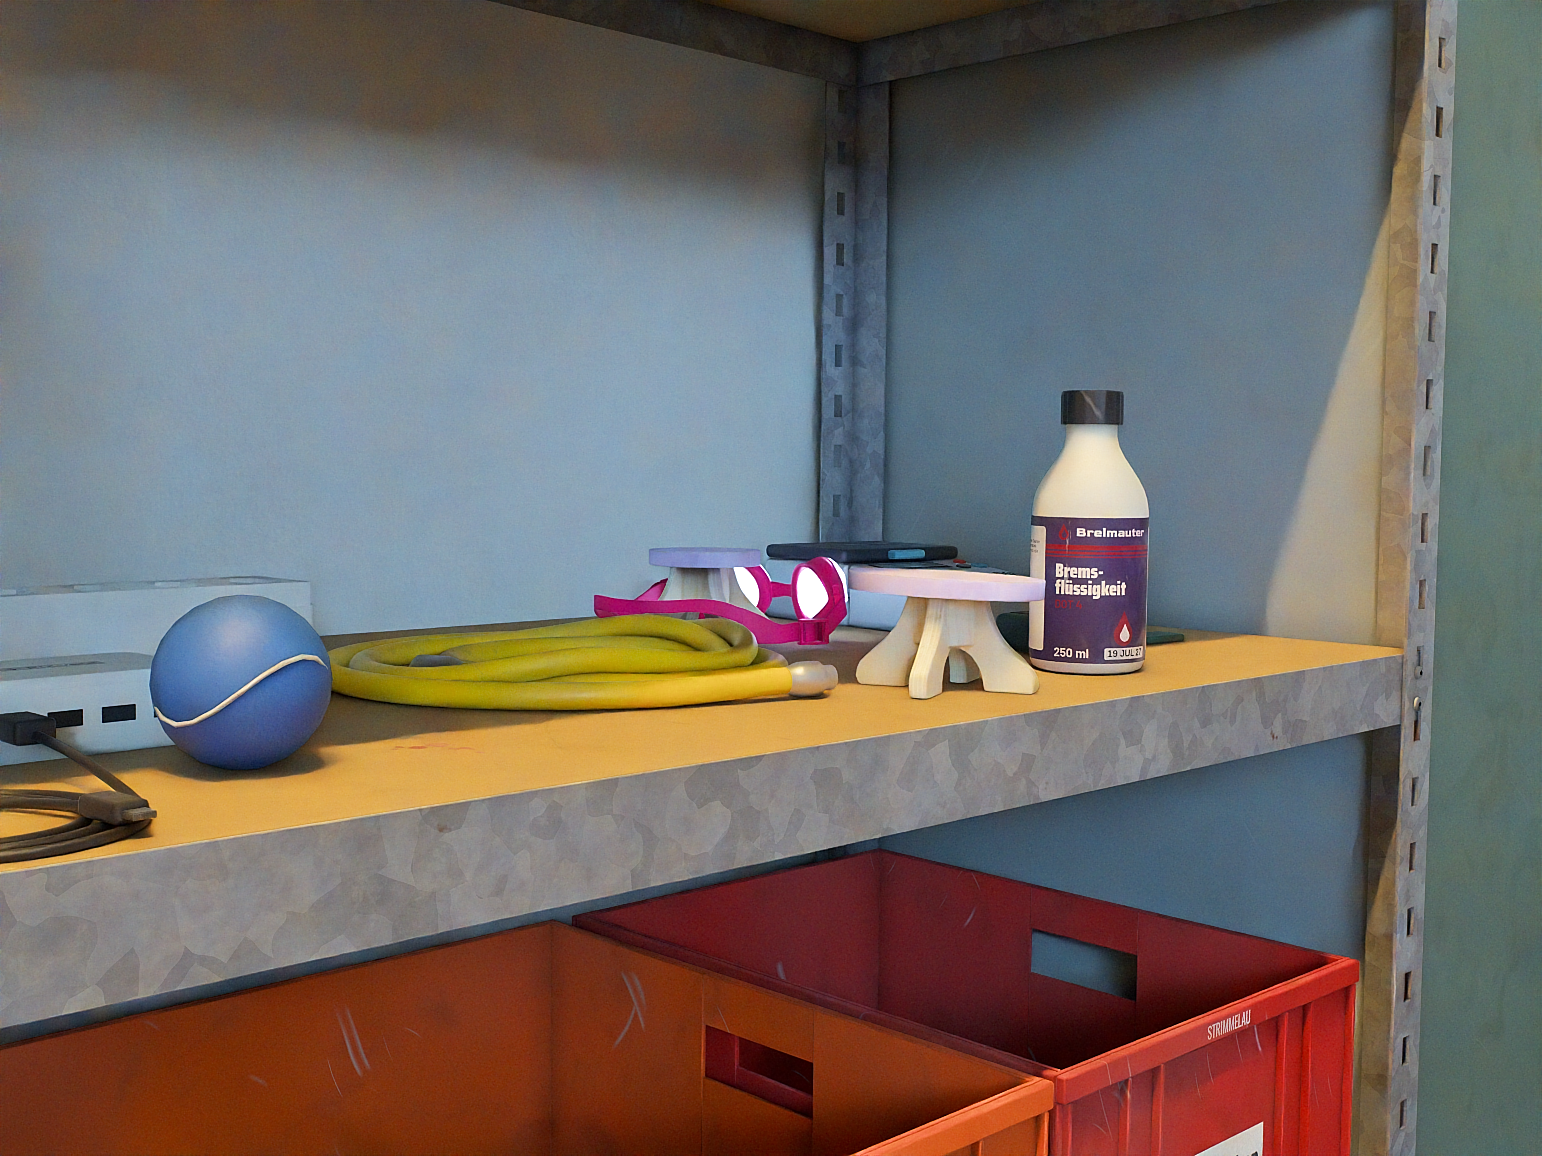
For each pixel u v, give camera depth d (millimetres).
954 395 1308
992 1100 808
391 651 885
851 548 1156
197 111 1025
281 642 583
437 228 1146
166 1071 923
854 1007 942
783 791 656
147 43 1002
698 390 1318
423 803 548
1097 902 1173
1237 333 1133
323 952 520
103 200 989
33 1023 986
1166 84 1164
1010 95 1259
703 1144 1006
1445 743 1121
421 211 1137
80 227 980
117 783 542
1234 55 1127
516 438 1201
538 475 1216
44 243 967
